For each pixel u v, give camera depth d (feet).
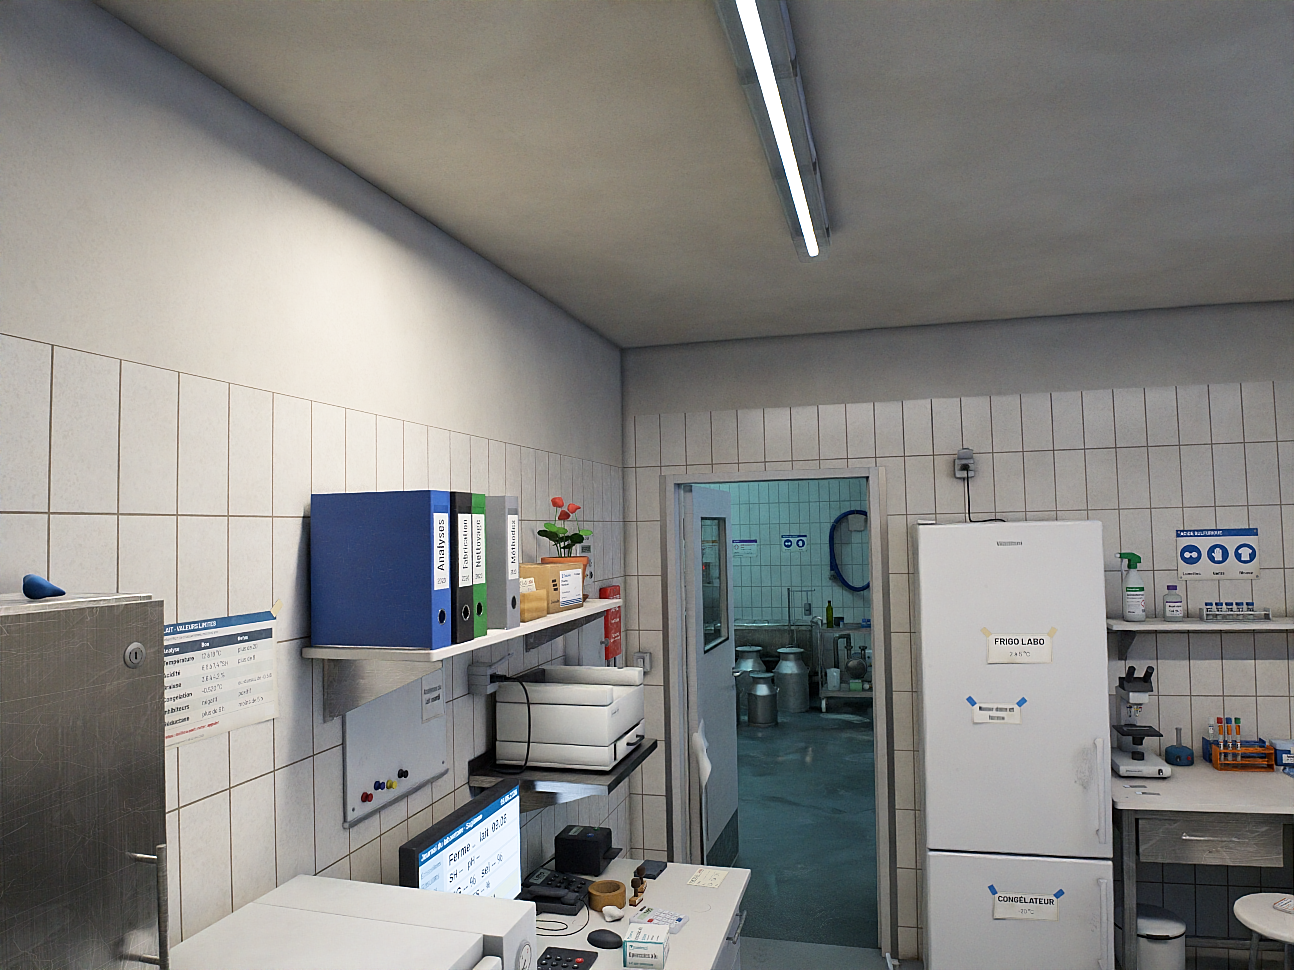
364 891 4.956
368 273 6.578
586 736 7.899
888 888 11.609
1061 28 4.660
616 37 4.724
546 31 4.647
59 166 4.015
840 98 5.460
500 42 4.742
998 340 11.570
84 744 3.197
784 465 12.272
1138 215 7.606
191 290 4.833
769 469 12.327
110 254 4.299
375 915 4.634
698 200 7.164
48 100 3.955
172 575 4.637
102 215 4.254
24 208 3.835
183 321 4.770
